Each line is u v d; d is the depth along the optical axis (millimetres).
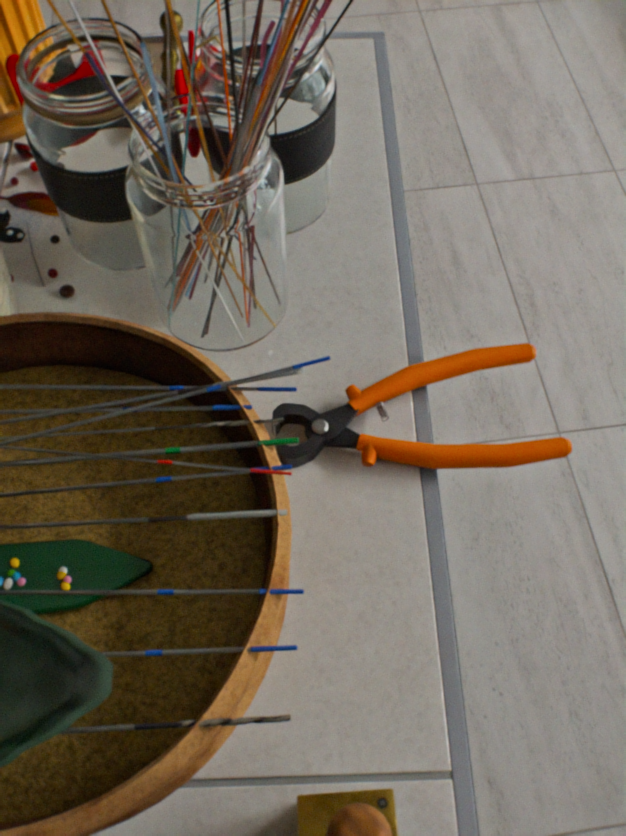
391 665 472
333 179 670
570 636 1227
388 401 562
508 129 1790
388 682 467
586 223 1650
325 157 591
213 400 464
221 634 415
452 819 431
